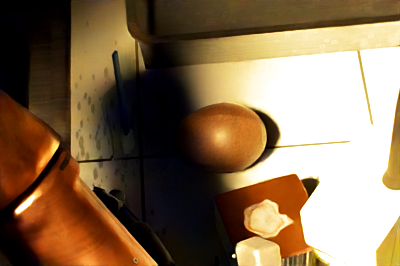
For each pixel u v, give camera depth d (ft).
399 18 3.409
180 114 3.442
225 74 3.524
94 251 2.085
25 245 2.062
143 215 3.240
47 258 2.070
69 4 3.711
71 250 2.073
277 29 3.403
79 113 3.460
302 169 3.309
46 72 3.547
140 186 3.298
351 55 3.548
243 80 3.508
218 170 3.226
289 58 3.551
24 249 2.065
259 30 3.404
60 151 2.158
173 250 3.170
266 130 3.395
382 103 3.435
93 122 3.438
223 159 3.185
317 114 3.422
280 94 3.471
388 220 2.368
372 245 2.336
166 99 3.477
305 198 3.075
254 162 3.330
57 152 2.132
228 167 3.208
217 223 3.167
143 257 2.175
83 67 3.563
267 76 3.513
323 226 2.388
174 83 3.512
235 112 3.197
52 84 3.517
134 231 2.697
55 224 2.060
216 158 3.187
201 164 3.221
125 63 3.566
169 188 3.290
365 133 2.499
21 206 2.042
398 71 3.504
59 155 2.131
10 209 2.046
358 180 2.429
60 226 2.063
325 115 3.418
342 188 2.419
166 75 3.531
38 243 2.062
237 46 3.470
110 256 2.099
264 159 3.335
